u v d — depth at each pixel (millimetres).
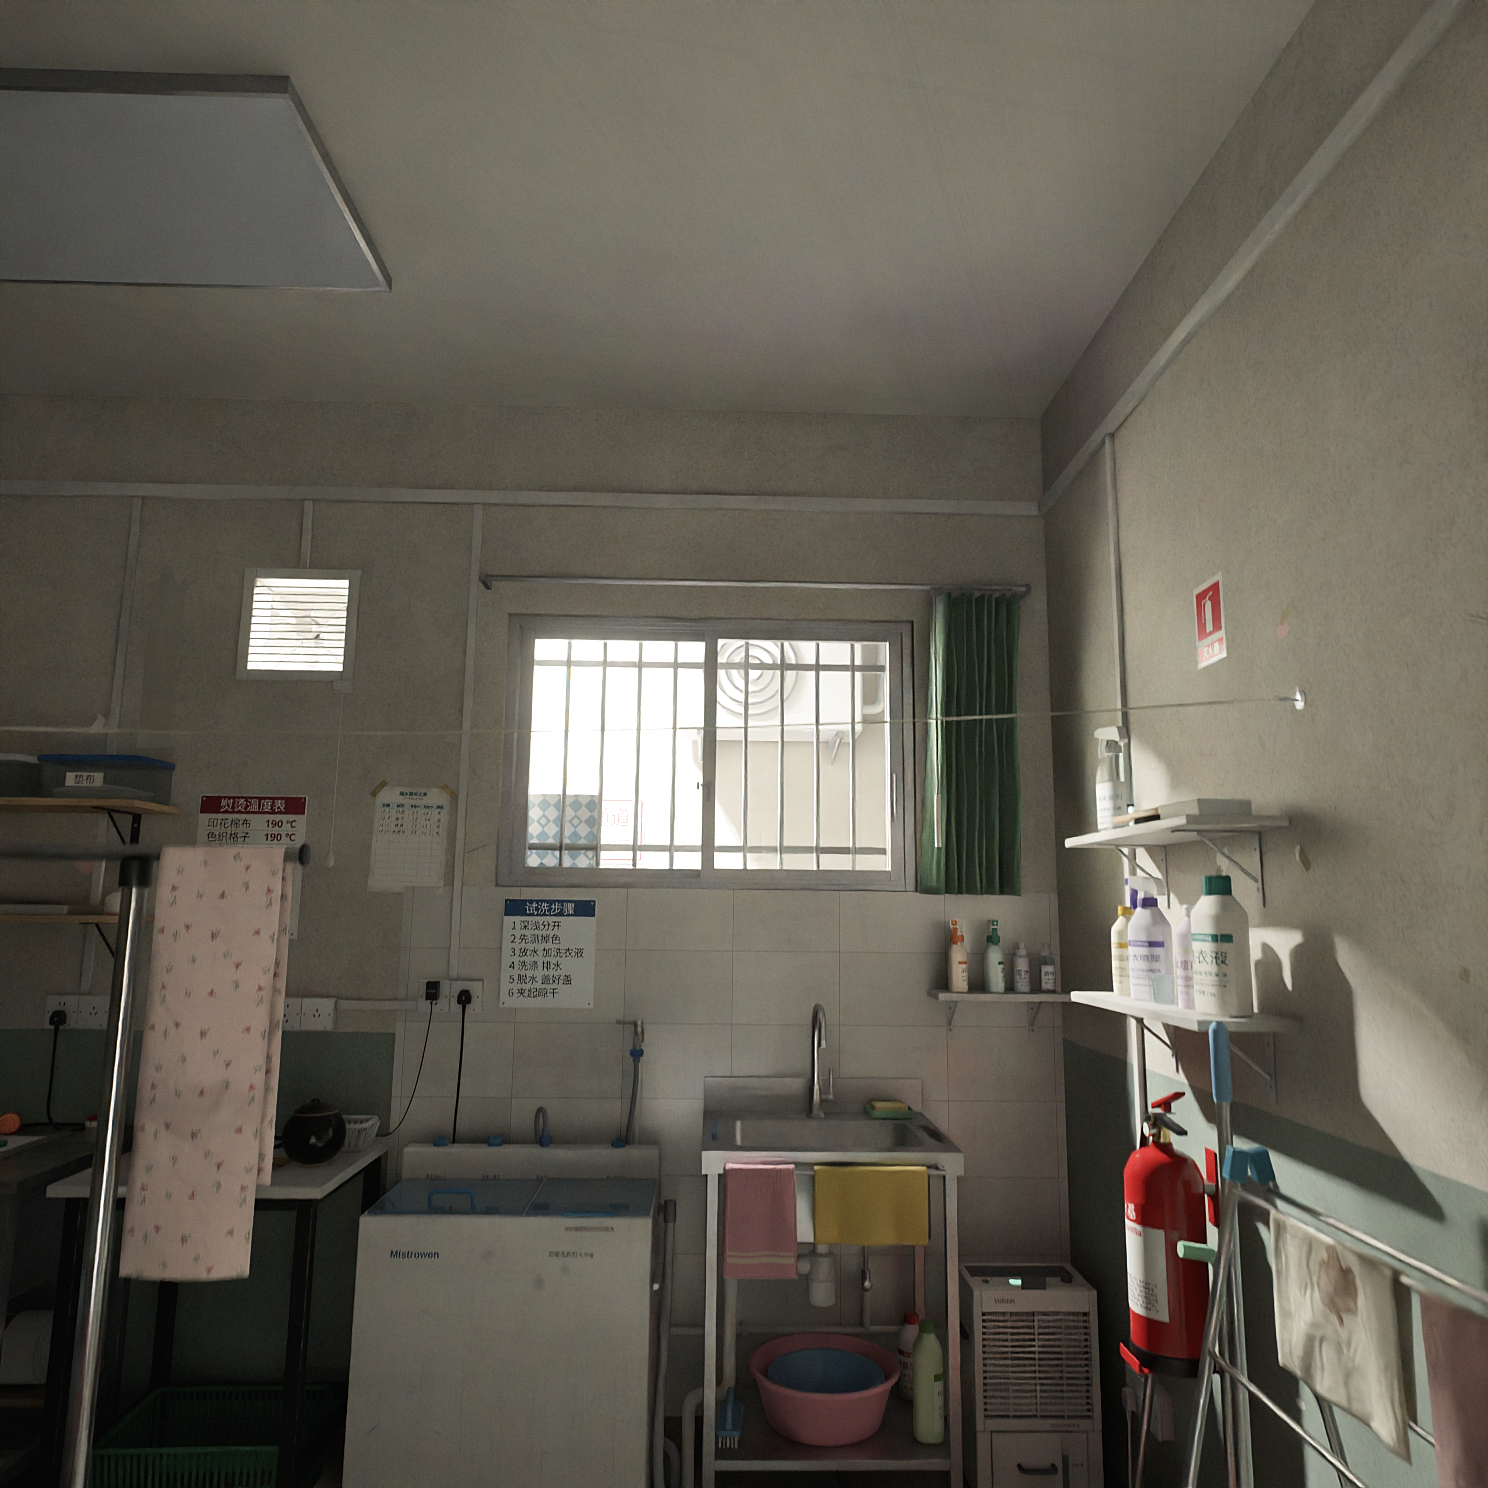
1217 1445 2006
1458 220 1399
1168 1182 1972
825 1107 2869
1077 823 2835
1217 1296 1339
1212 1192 2017
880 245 2401
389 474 3139
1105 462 2670
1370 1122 1556
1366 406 1593
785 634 3121
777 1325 2790
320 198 2212
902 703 3098
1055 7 1767
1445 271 1423
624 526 3132
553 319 2717
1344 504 1645
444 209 2295
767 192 2229
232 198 2215
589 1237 2370
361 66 1908
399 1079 2863
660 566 3116
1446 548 1412
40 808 2825
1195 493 2161
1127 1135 2462
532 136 2076
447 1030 2887
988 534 3159
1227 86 1931
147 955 2901
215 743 2998
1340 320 1663
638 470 3161
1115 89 1941
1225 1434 1826
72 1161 2436
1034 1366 2500
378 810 2979
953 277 2518
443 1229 2364
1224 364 2045
